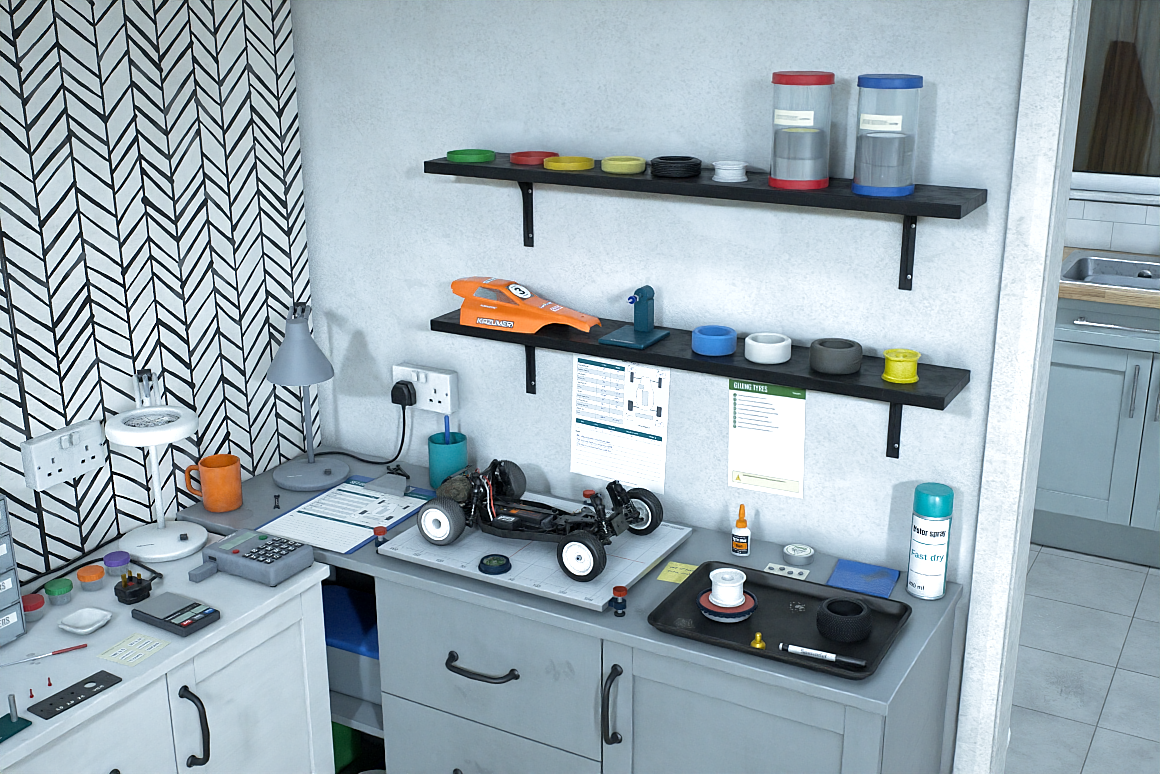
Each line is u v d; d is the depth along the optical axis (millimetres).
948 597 2183
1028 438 2124
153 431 2070
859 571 2264
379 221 2668
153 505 2509
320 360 2437
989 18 1976
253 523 2485
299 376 2406
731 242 2290
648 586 2226
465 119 2496
